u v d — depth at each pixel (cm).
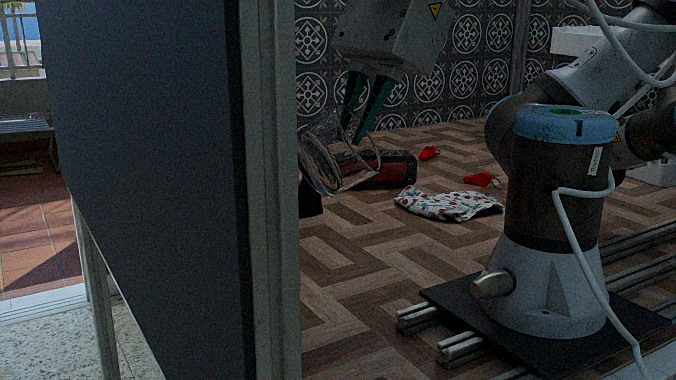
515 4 162.2
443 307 60.1
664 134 64.9
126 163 51.9
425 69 58.5
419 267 74.6
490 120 68.7
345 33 61.9
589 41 117.3
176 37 32.7
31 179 348.1
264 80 28.4
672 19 58.4
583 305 54.1
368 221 89.7
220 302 33.8
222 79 27.4
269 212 30.7
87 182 78.6
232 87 27.0
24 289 218.9
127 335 189.7
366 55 60.9
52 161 380.0
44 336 189.0
